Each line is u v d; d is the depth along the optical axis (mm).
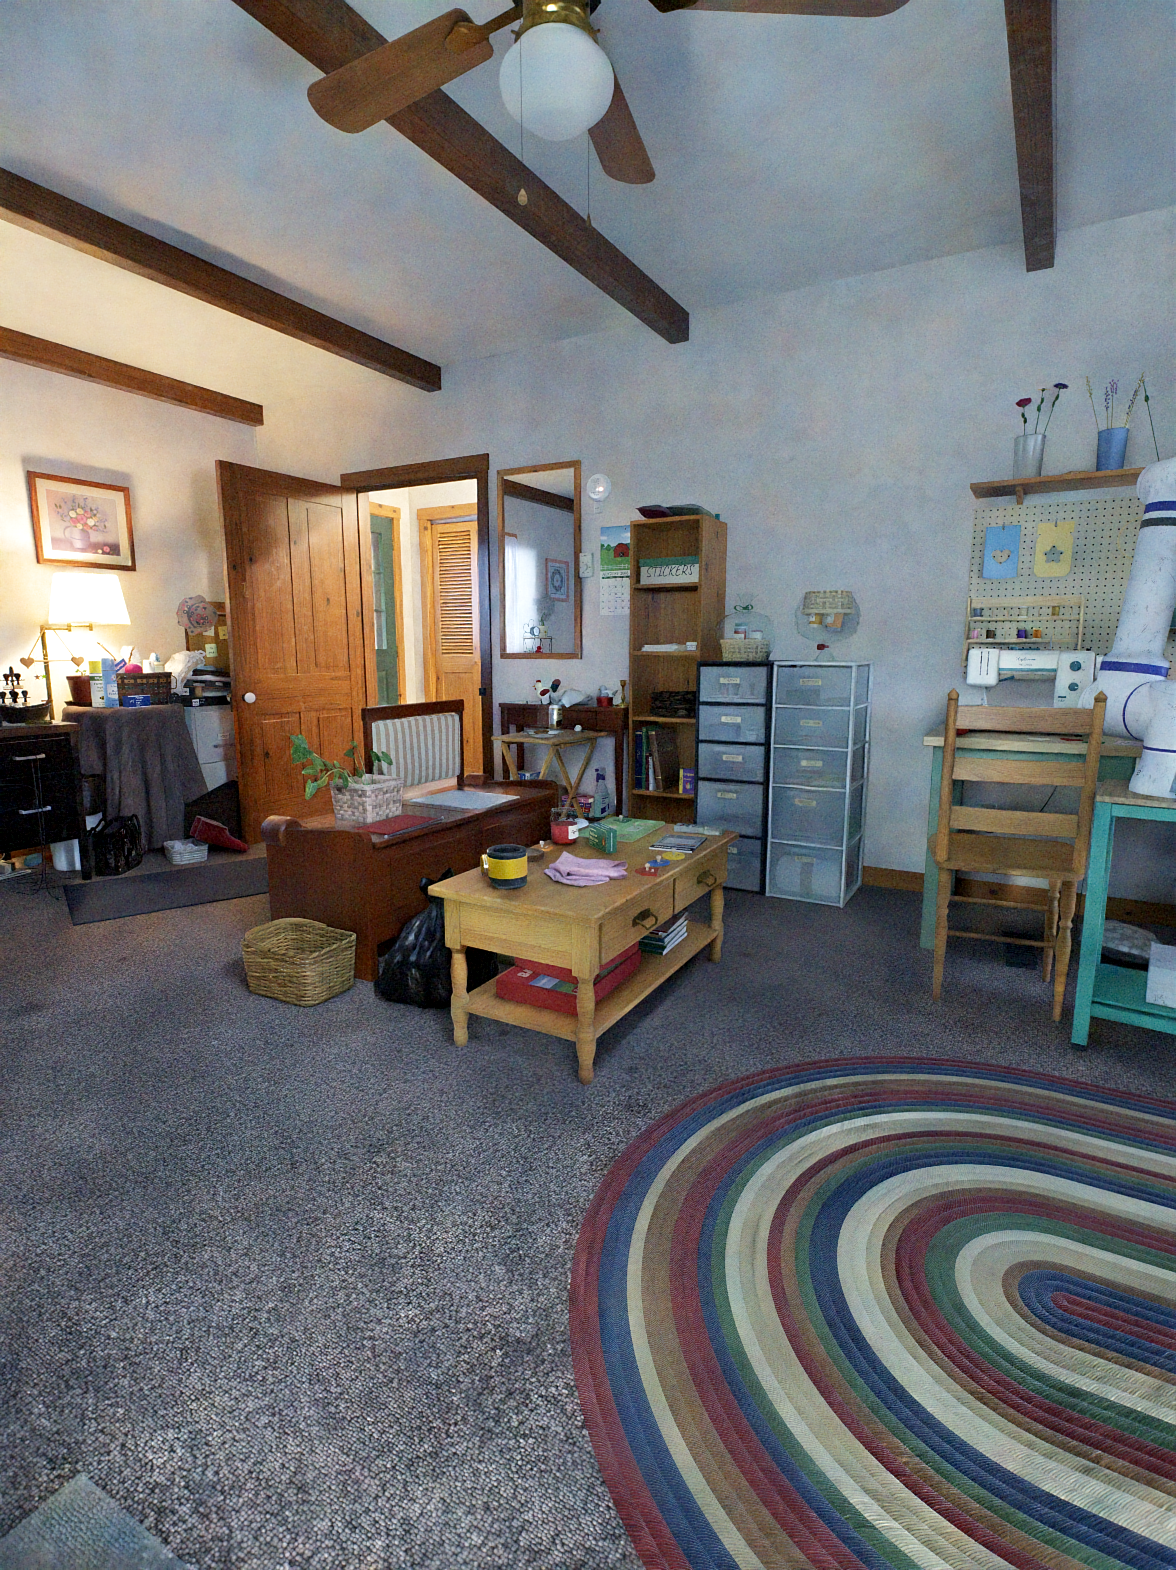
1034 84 2038
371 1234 1495
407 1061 2115
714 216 2882
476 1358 1236
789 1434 1112
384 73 1724
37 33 2029
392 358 4107
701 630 3574
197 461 4870
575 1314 1310
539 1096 1950
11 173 2615
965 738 2701
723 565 3742
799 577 3635
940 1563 958
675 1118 1849
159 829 4141
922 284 3238
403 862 2707
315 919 2699
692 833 2700
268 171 2609
